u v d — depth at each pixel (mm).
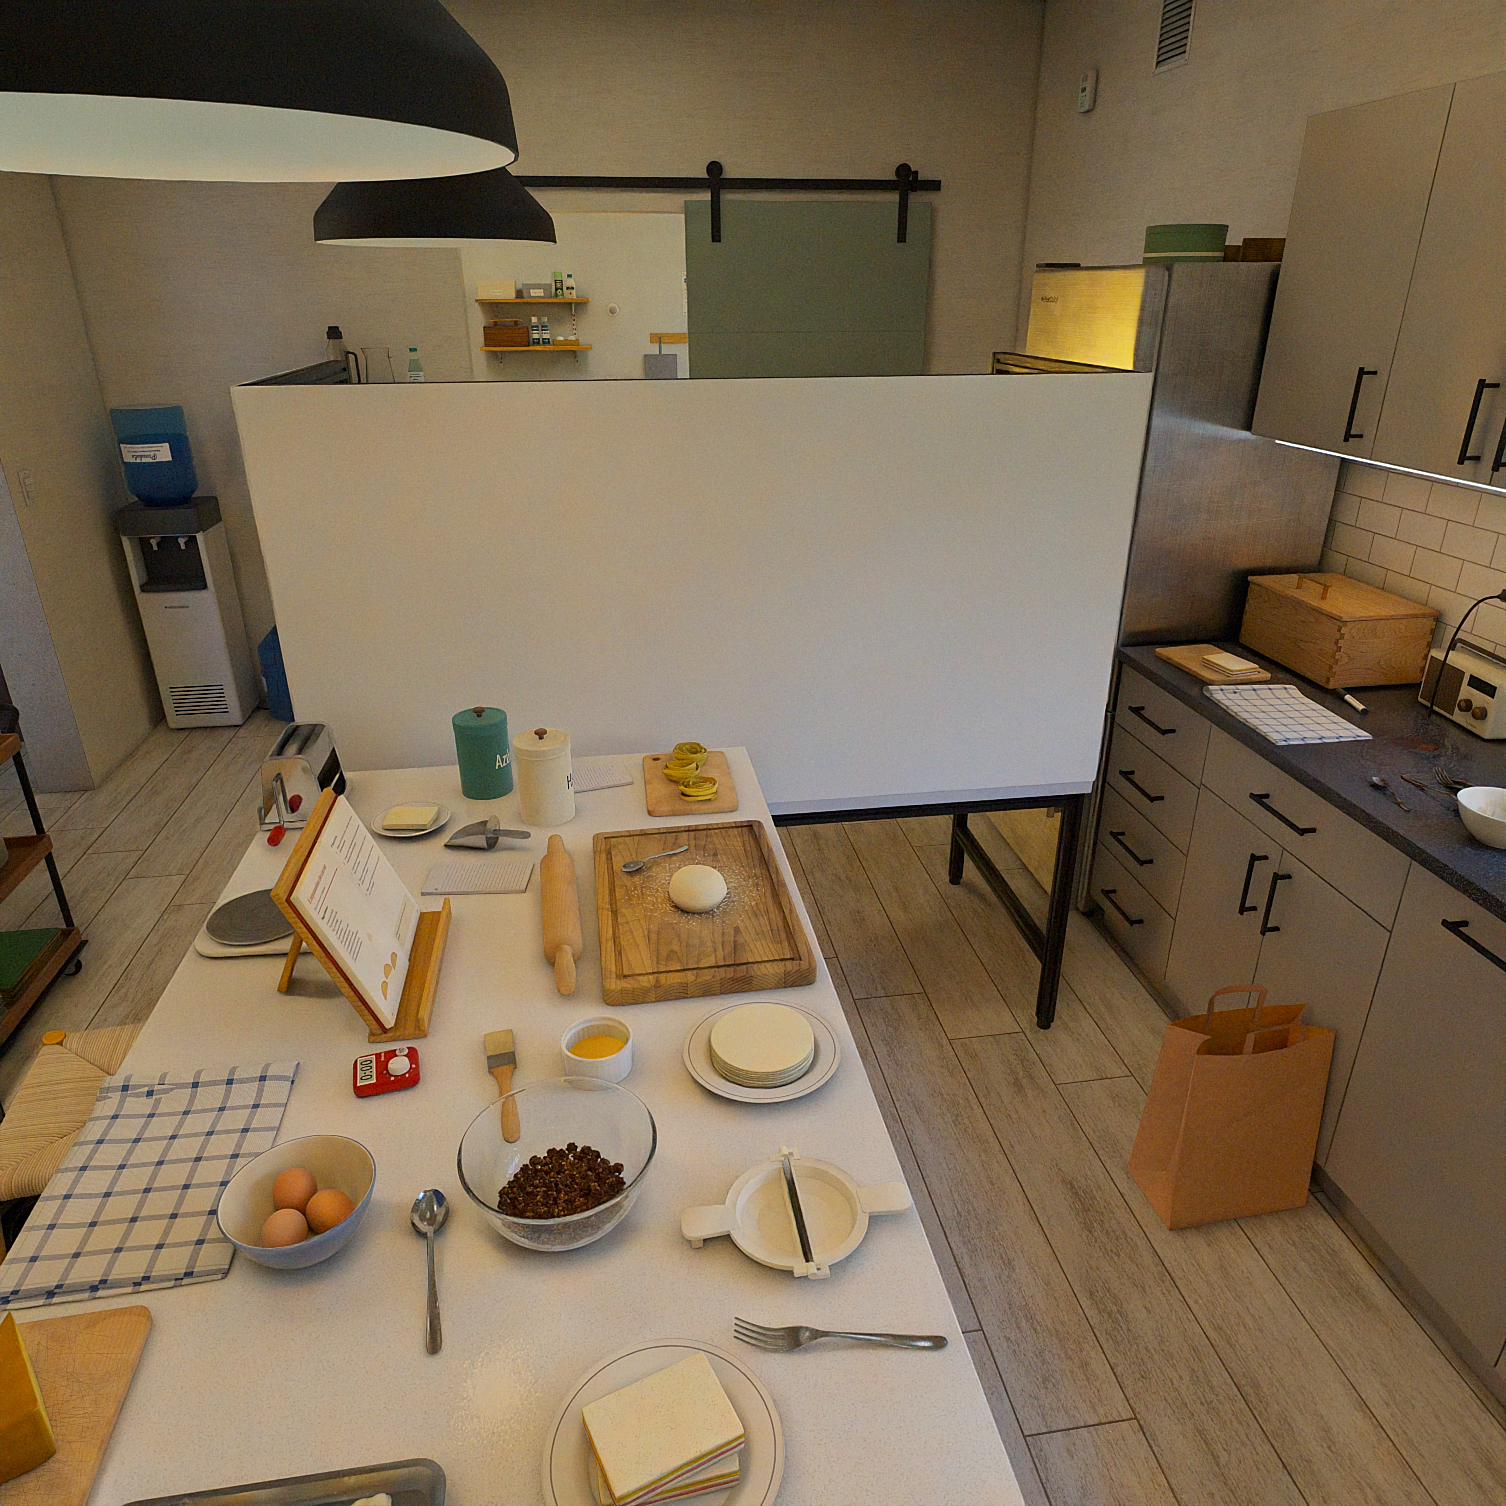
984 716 2374
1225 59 3234
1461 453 1993
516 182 1316
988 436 2120
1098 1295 2056
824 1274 1022
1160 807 2745
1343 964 2089
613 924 1579
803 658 2255
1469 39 2361
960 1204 2261
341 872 1417
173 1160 1180
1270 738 2284
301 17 350
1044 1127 2468
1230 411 2676
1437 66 2453
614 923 1582
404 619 2098
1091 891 3176
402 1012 1410
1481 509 2407
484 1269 1054
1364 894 2017
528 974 1508
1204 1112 2098
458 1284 1038
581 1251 1073
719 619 2193
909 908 3342
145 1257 1059
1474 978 1770
